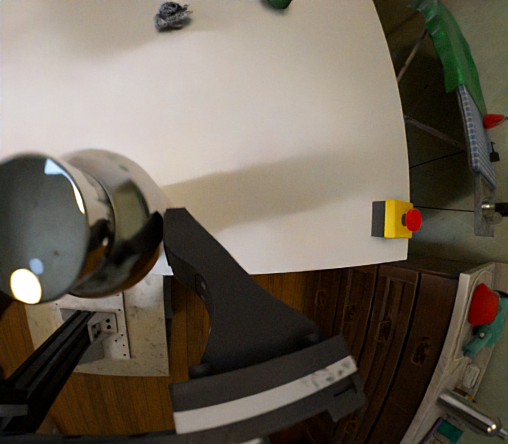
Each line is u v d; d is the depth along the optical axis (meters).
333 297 0.897
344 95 0.336
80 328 0.344
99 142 0.209
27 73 0.160
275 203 0.288
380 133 0.370
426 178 0.898
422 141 0.908
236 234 0.270
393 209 0.308
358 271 0.783
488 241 0.575
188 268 0.067
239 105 0.269
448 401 0.325
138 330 0.484
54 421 0.656
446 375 0.372
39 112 0.175
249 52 0.272
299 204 0.301
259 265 0.282
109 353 0.443
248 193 0.275
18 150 0.168
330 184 0.321
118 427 0.806
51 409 0.662
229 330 0.050
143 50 0.219
